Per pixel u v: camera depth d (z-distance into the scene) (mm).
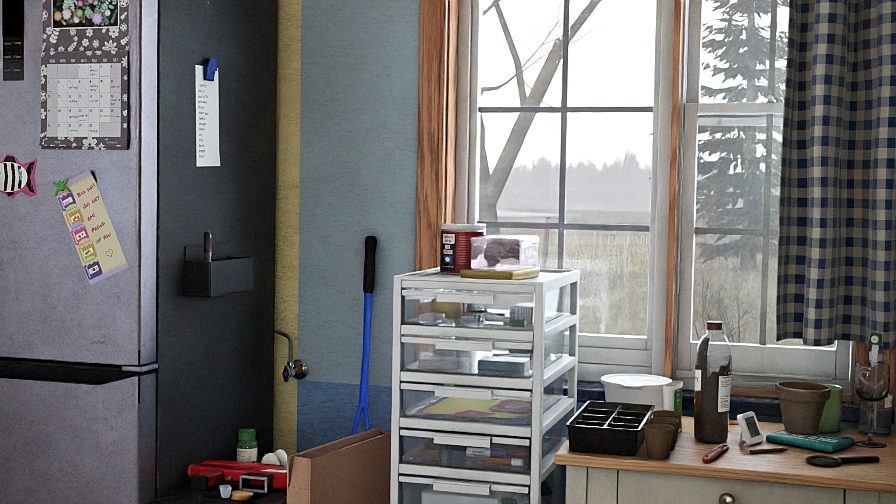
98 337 2439
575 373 2718
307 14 3003
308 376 3050
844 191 2643
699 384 2432
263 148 2935
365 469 2531
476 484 2391
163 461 2521
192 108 2590
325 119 3002
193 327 2626
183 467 2604
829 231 2530
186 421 2610
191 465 2614
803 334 2568
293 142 3031
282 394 3074
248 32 2836
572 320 2659
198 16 2601
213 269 2569
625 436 2289
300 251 3040
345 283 3007
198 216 2631
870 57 2569
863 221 2613
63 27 2427
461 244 2587
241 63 2806
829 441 2381
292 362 2996
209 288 2562
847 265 2653
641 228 2886
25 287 2485
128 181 2401
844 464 2257
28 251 2478
